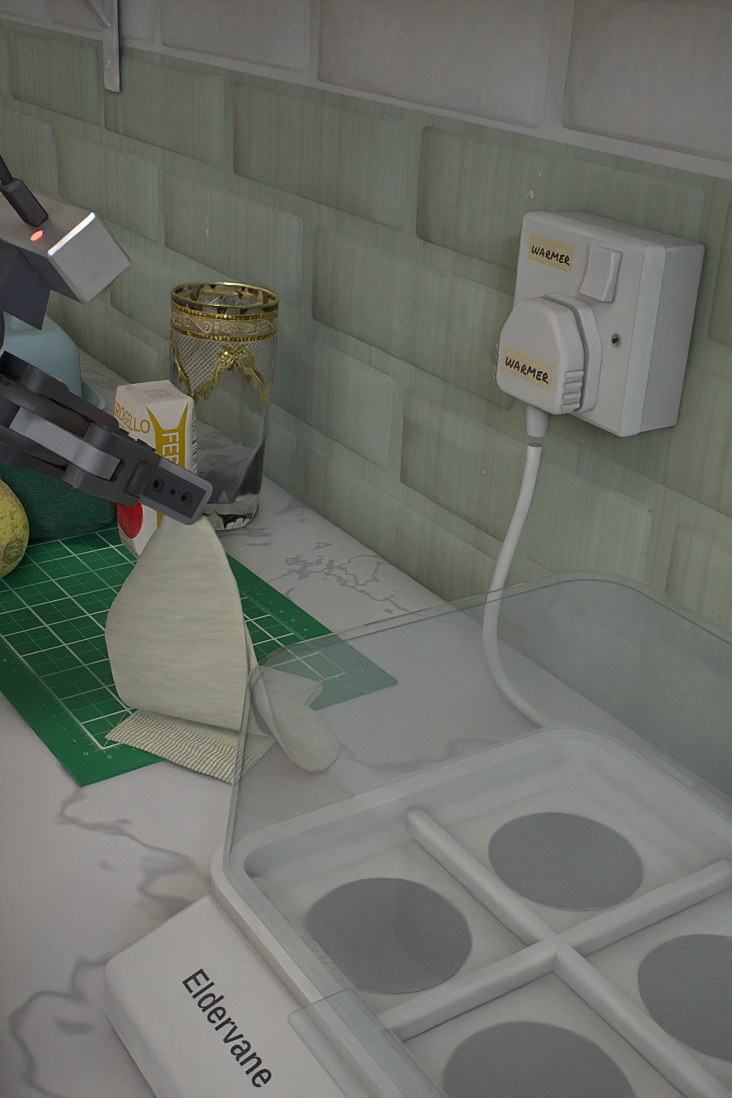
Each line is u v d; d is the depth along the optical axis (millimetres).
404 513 813
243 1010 422
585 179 624
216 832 569
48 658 692
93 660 692
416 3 706
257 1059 406
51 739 623
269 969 434
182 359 811
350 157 789
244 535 853
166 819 575
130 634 611
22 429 491
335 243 820
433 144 717
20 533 739
